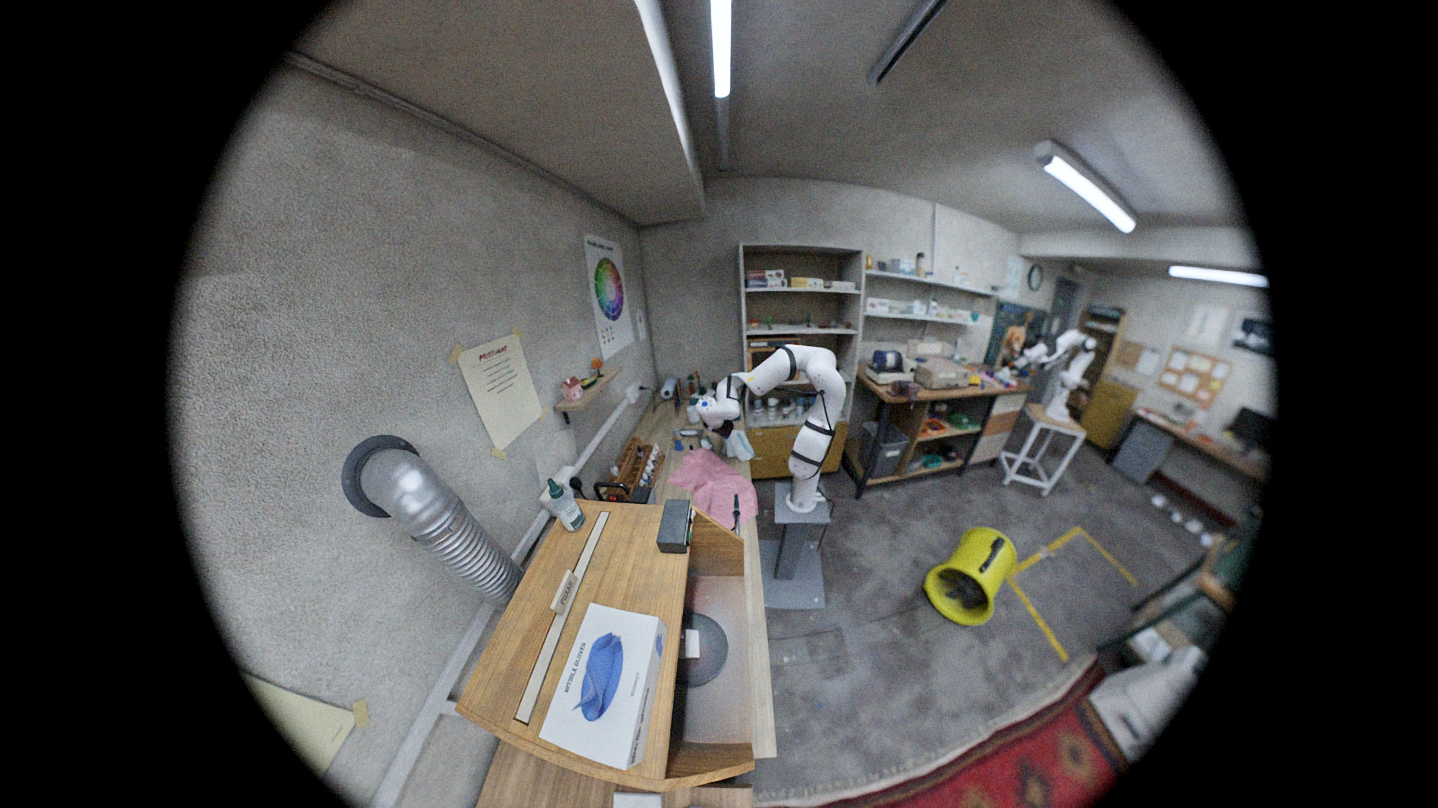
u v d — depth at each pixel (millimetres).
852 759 339
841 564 1214
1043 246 1008
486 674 142
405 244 206
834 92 484
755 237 1484
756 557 660
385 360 205
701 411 860
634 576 327
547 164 484
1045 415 1095
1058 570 621
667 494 927
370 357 179
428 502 195
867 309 1507
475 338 404
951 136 525
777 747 435
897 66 305
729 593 549
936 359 1467
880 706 494
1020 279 1380
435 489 212
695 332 1787
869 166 986
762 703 298
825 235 1453
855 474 1729
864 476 1559
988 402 1353
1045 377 1938
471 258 359
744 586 566
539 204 542
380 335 193
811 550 1331
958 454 1588
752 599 538
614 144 486
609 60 206
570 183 648
